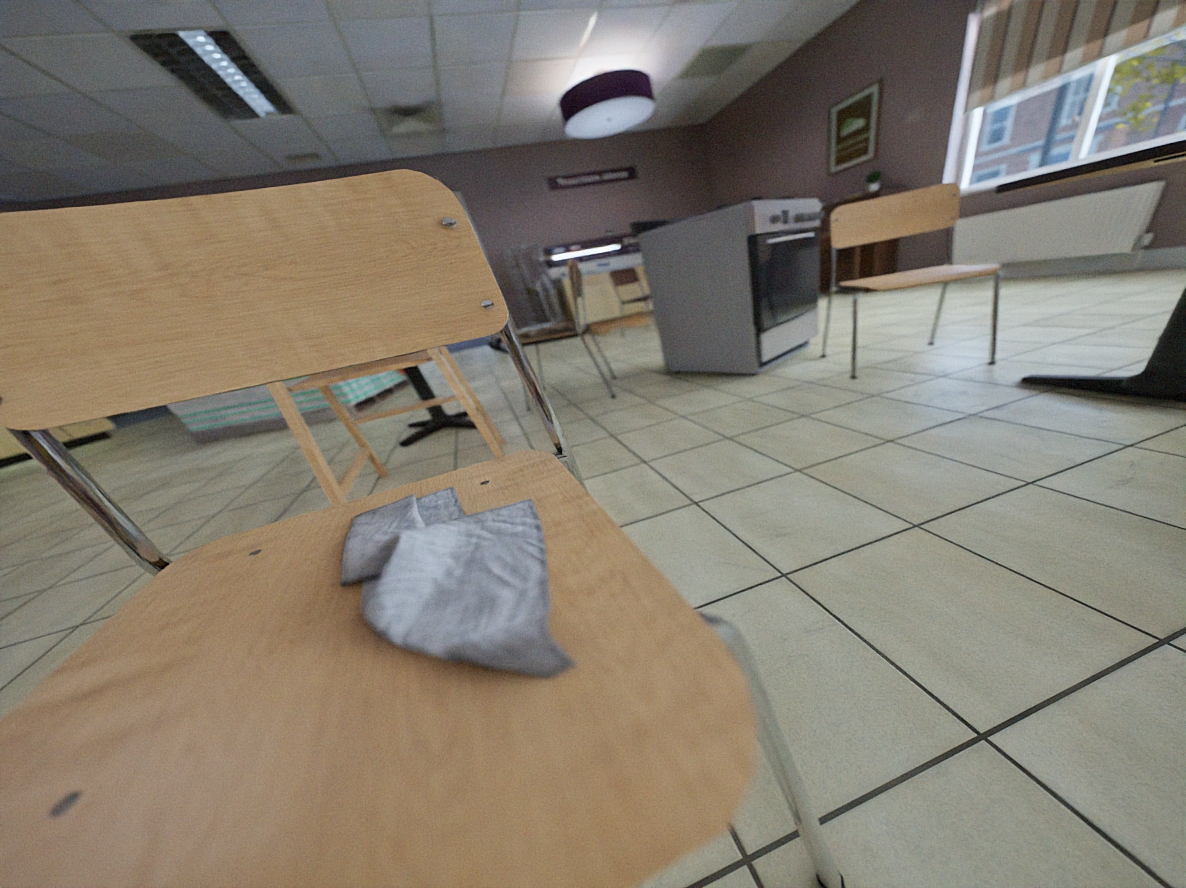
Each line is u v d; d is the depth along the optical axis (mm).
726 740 159
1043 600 565
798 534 789
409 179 365
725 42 3575
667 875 375
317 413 2743
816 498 890
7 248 300
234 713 207
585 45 3222
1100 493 744
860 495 871
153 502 1748
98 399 336
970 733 435
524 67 3364
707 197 5941
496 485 411
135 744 200
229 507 1517
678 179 5710
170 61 2588
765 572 710
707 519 891
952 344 1799
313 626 259
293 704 205
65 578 1199
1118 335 1519
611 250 5843
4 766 200
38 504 2074
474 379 3320
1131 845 341
